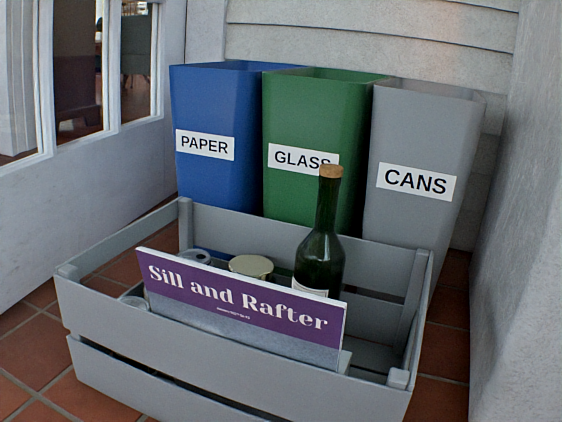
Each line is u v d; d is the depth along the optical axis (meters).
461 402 0.592
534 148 0.490
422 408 0.582
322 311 0.356
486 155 0.985
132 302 0.574
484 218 0.821
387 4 0.955
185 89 0.794
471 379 0.566
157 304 0.448
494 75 0.916
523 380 0.425
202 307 0.418
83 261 0.546
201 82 0.776
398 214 0.734
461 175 0.671
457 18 0.905
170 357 0.464
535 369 0.415
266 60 1.105
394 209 0.733
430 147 0.670
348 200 0.798
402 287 0.666
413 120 0.664
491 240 0.692
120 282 0.845
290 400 0.419
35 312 0.713
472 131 0.638
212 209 0.749
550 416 0.425
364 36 1.004
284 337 0.395
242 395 0.442
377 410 0.384
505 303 0.491
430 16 0.927
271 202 0.819
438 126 0.652
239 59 1.131
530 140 0.519
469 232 1.062
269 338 0.404
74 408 0.526
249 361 0.420
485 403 0.466
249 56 1.119
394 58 0.991
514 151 0.622
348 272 0.693
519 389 0.430
